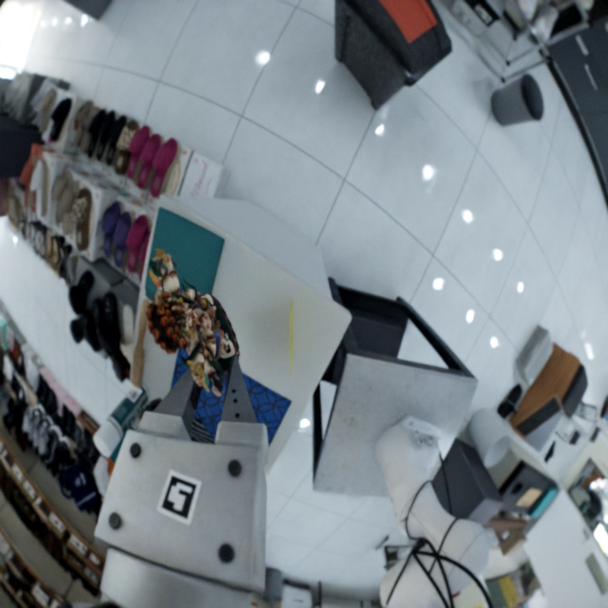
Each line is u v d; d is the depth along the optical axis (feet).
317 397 3.465
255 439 0.362
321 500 5.678
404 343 4.301
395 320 3.590
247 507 0.260
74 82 2.655
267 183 3.572
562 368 3.674
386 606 1.027
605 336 4.127
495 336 4.220
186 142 3.348
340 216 3.697
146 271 1.466
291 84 3.088
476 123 3.042
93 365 4.754
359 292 3.585
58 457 4.747
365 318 3.351
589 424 5.471
